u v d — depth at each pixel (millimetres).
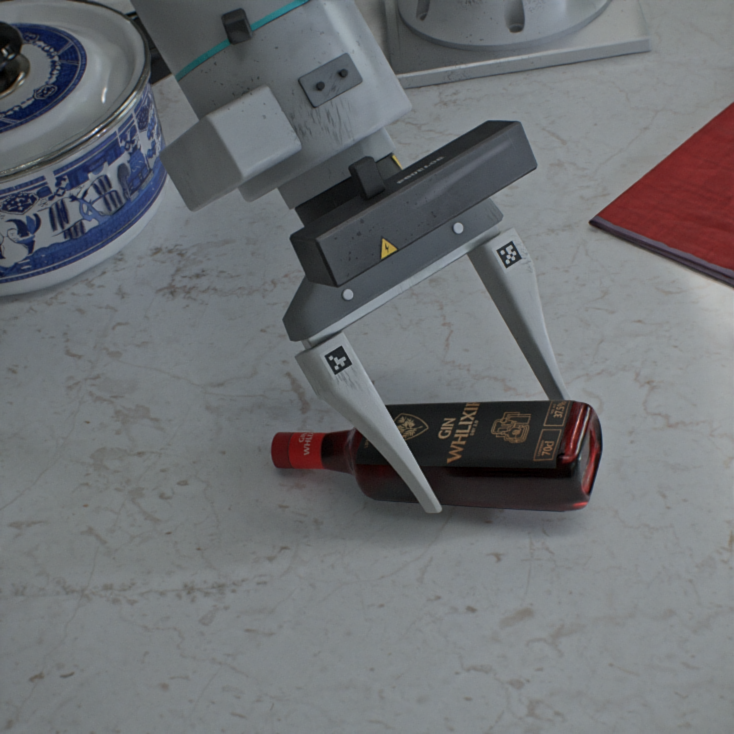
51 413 1055
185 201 935
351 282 900
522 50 1251
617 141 1174
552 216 1124
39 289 1149
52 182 1093
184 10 869
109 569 952
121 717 875
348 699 862
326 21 874
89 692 890
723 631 859
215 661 893
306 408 1024
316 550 940
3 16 1230
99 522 980
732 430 959
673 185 1122
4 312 1136
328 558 934
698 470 941
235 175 856
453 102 1239
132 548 961
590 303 1056
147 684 889
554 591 894
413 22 1288
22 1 1230
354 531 946
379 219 838
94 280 1147
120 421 1040
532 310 940
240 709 868
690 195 1112
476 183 860
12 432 1048
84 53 1156
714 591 878
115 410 1048
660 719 826
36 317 1127
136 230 1159
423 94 1252
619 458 956
